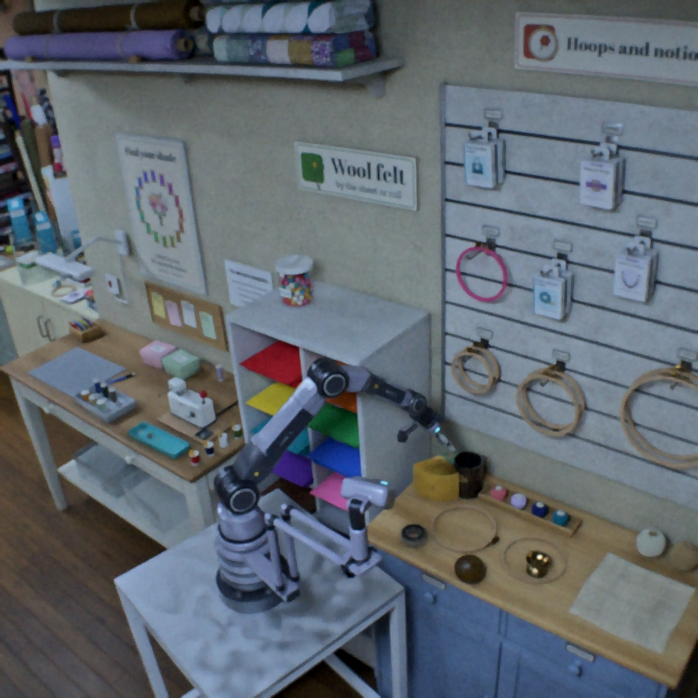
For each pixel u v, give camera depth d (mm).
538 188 1742
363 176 2070
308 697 2482
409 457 2269
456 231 1945
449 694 2164
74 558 3128
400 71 1863
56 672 2590
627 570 1861
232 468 1802
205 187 2543
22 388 3036
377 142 2005
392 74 1882
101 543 3209
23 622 2805
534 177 1747
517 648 1864
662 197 1570
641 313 1707
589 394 1893
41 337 4022
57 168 4015
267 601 1871
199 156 2495
